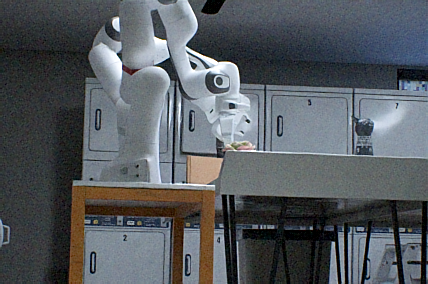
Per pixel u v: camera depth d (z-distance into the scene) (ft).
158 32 26.389
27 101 28.597
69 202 28.328
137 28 10.608
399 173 10.380
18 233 28.091
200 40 27.192
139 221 24.696
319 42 27.075
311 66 29.444
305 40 26.888
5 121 28.469
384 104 25.595
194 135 24.749
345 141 25.381
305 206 13.285
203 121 24.857
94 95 24.987
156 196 9.985
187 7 11.199
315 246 16.166
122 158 10.447
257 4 23.412
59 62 28.822
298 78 29.363
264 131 25.434
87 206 12.776
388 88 29.559
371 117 25.521
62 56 28.852
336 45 27.374
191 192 10.035
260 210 14.315
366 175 10.324
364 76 29.543
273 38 26.755
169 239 24.701
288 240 16.130
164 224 24.745
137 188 10.050
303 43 27.243
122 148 12.290
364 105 25.546
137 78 10.461
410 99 25.685
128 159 10.428
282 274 16.074
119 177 10.379
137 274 24.504
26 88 28.643
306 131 25.328
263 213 15.002
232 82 11.638
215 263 24.520
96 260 24.463
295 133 25.297
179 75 11.672
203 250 9.970
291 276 16.086
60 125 28.589
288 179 10.196
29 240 28.093
